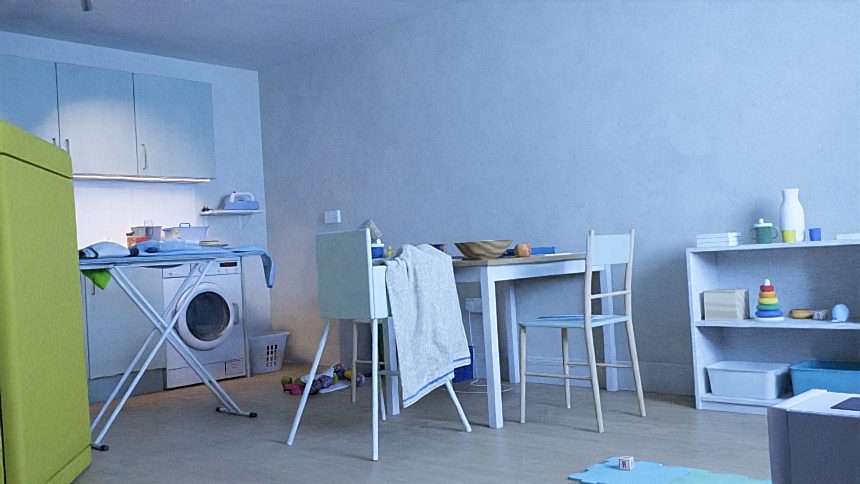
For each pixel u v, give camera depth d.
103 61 5.519
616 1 4.235
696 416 3.498
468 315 4.992
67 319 3.056
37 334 2.699
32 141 2.802
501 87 4.771
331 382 4.798
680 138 4.009
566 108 4.463
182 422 4.045
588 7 4.351
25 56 5.143
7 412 2.478
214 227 6.083
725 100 3.849
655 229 4.113
